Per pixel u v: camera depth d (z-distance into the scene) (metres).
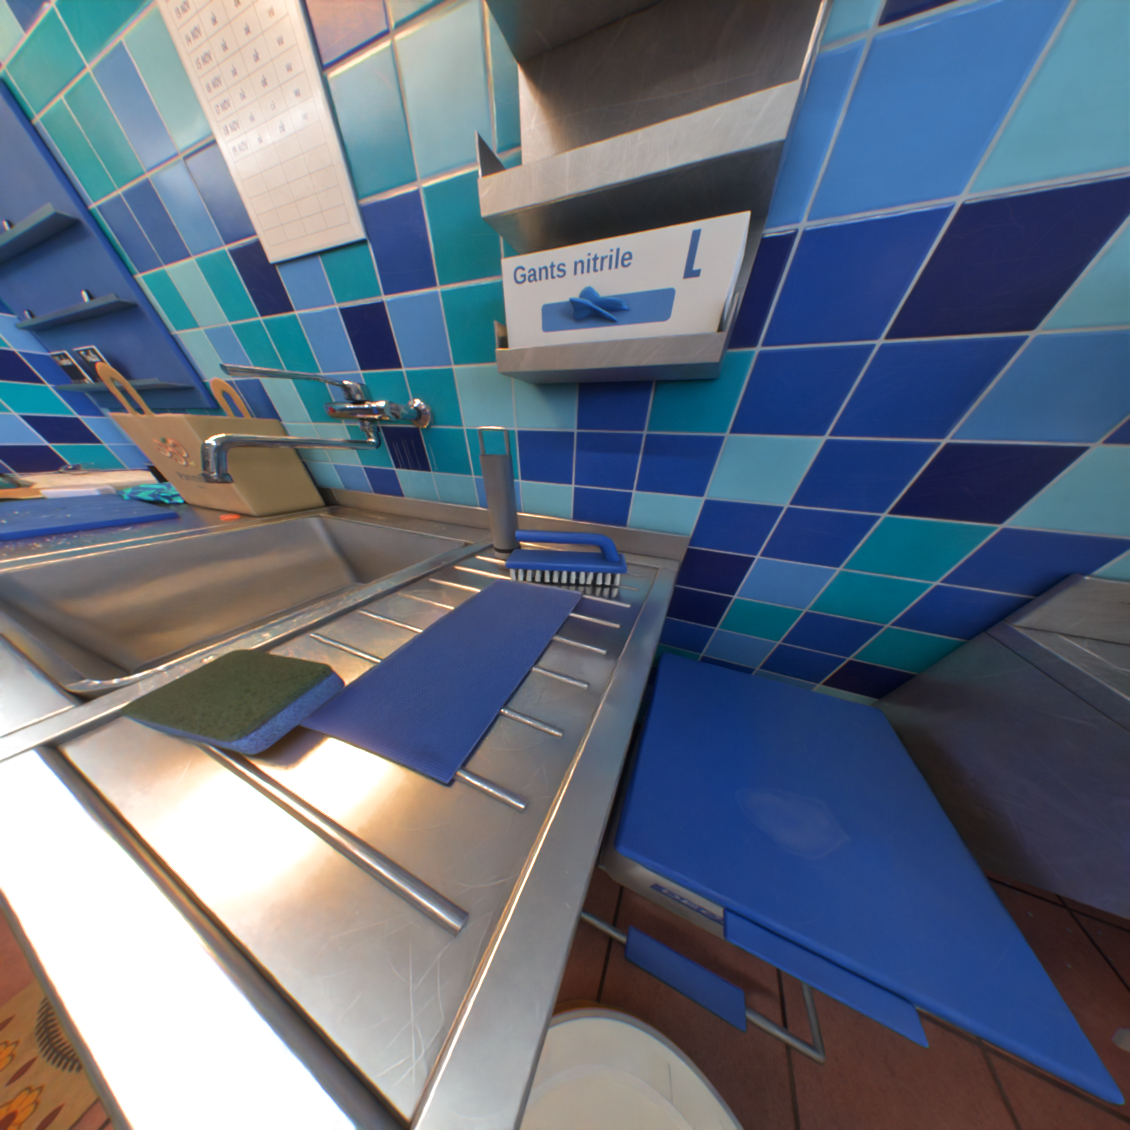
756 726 0.432
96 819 0.144
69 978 0.103
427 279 0.391
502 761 0.182
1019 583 0.350
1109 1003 0.506
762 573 0.462
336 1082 0.088
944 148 0.215
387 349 0.472
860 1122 0.410
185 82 0.361
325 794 0.162
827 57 0.212
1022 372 0.261
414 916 0.123
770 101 0.188
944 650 0.429
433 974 0.110
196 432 0.525
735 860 0.292
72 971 0.104
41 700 0.204
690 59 0.229
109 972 0.104
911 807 0.341
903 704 0.471
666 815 0.325
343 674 0.243
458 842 0.145
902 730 0.457
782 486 0.381
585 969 0.520
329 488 0.730
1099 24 0.177
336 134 0.335
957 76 0.200
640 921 0.574
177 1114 0.083
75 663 0.250
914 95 0.208
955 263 0.241
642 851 0.296
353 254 0.407
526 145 0.286
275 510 0.656
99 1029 0.094
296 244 0.422
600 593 0.385
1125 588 0.307
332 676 0.212
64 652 0.274
